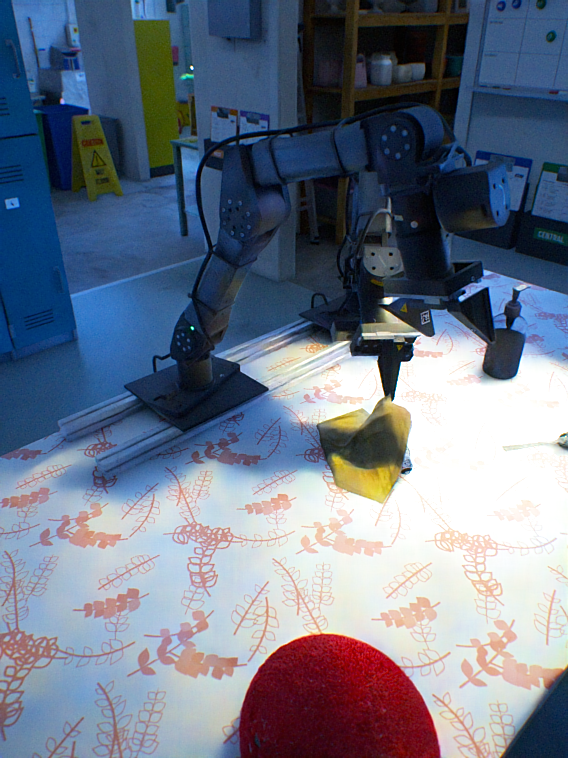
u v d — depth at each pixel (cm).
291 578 77.8
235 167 78.3
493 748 60.0
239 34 290.8
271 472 95.4
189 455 99.0
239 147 76.9
